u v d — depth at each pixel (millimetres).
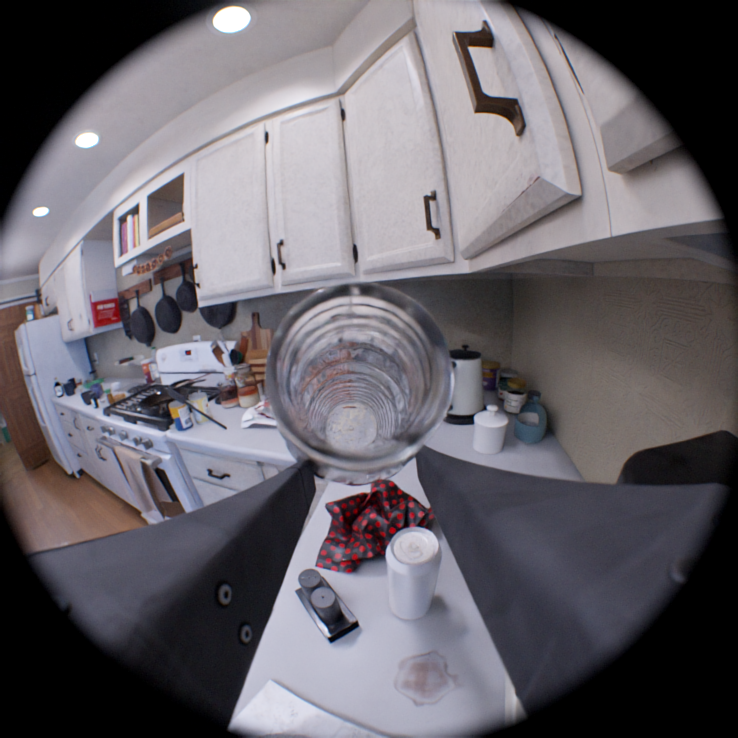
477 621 248
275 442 805
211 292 985
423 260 588
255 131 745
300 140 739
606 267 377
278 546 52
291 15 368
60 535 913
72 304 1360
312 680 182
